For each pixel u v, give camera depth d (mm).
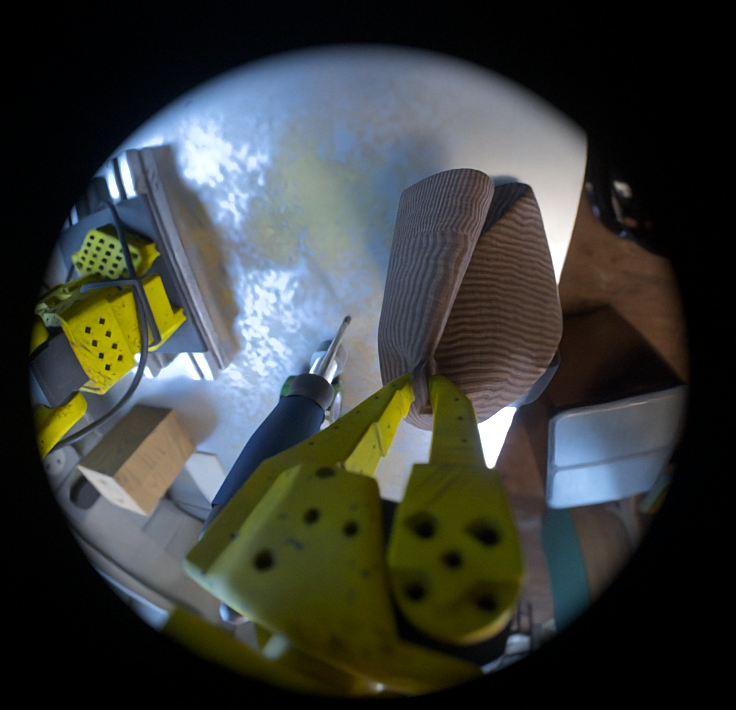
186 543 729
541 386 166
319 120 166
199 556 56
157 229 194
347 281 229
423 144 166
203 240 229
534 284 157
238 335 282
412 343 113
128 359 161
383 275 221
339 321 252
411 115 157
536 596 2813
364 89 152
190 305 253
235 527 61
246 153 184
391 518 56
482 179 112
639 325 974
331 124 167
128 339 162
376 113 159
